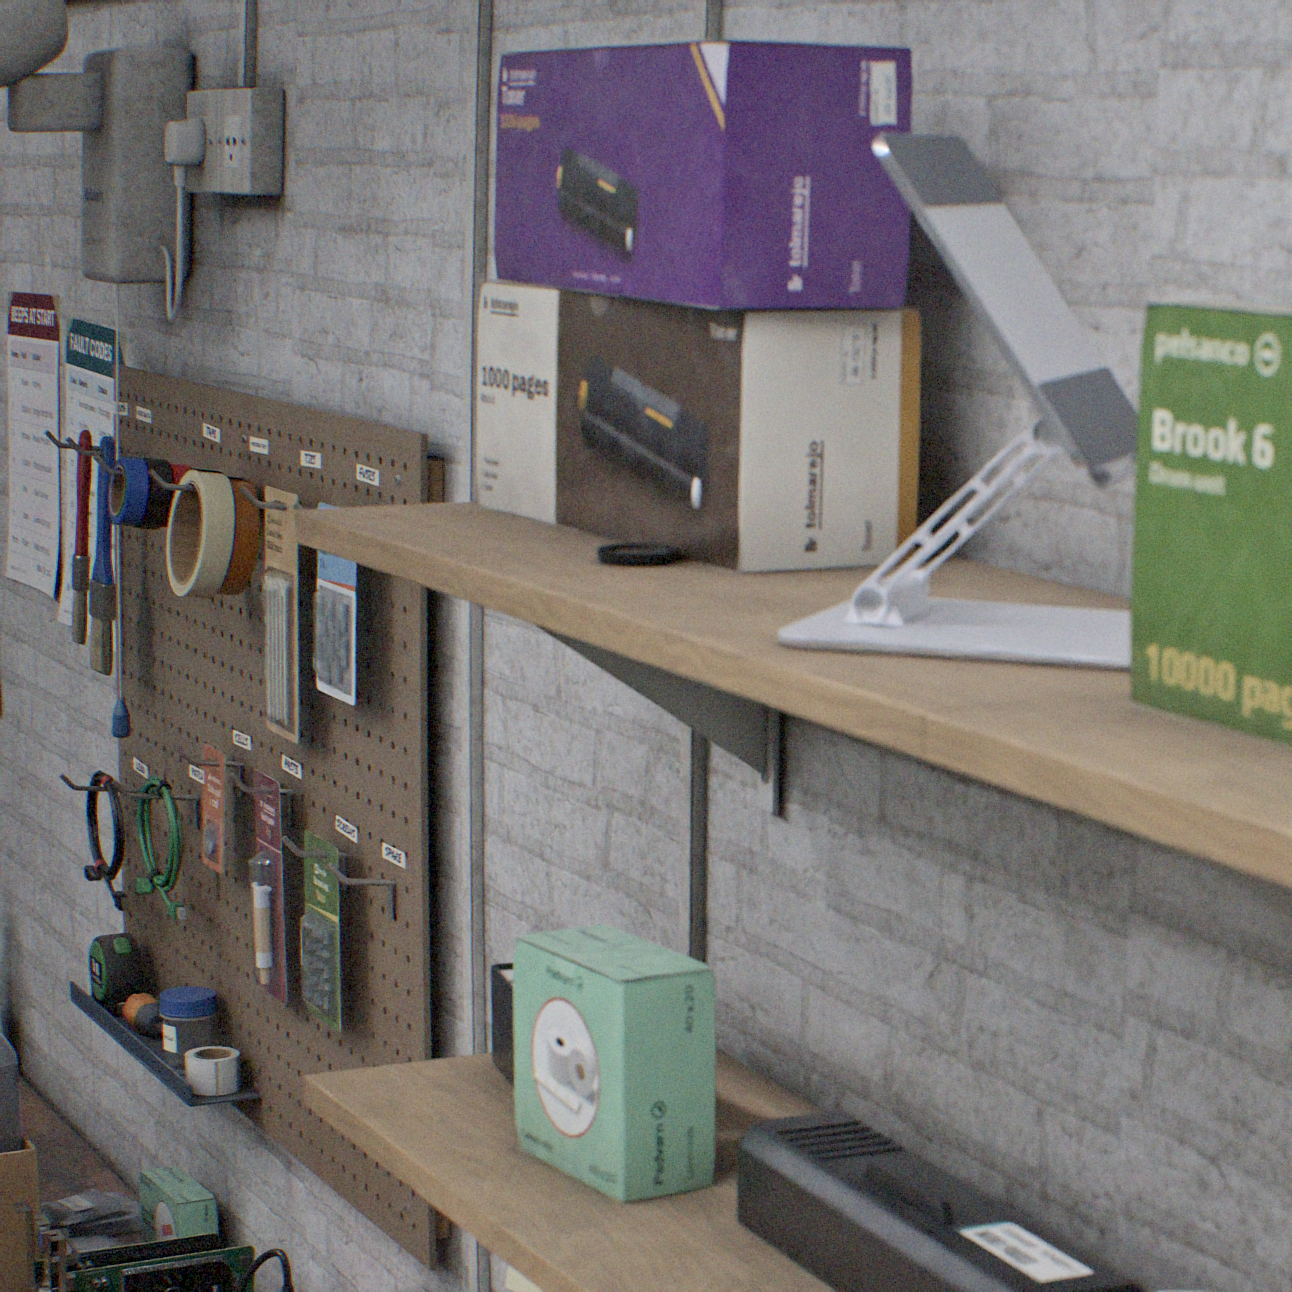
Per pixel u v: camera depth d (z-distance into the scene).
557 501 1.711
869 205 1.531
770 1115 1.805
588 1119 1.661
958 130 1.625
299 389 2.489
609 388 1.645
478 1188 1.661
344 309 2.390
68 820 3.195
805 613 1.432
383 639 2.312
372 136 2.315
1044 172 1.562
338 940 2.390
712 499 1.563
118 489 2.602
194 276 2.699
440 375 2.237
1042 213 1.567
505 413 1.757
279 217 2.502
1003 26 1.580
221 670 2.644
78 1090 3.263
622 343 1.628
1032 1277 1.411
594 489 1.671
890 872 1.756
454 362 2.213
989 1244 1.450
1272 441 1.140
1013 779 1.151
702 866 1.947
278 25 2.476
